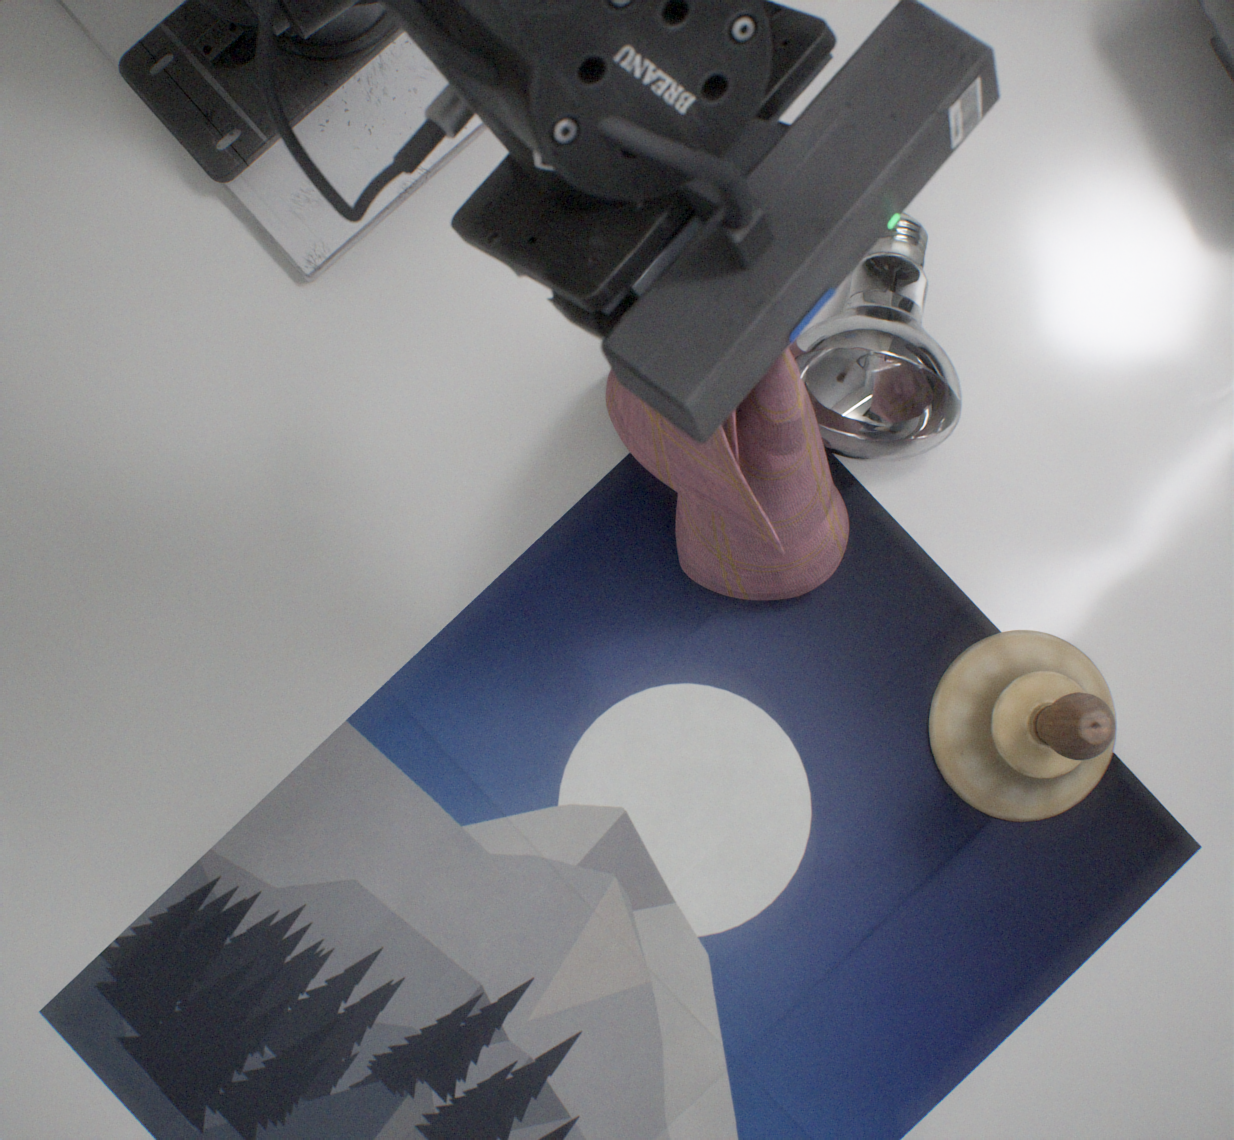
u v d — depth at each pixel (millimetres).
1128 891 1003
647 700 1010
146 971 1003
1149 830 1005
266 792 1009
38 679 1013
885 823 1006
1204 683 1010
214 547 1016
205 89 1009
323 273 1025
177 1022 1001
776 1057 999
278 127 602
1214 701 1009
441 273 1025
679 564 1014
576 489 1017
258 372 1022
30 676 1013
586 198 623
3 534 1017
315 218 1015
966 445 1018
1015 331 1021
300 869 1006
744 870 1005
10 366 1023
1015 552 1014
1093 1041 999
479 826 1007
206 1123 998
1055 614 1012
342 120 1018
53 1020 1001
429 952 1003
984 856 1005
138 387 1022
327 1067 999
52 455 1020
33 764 1010
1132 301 1022
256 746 1010
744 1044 999
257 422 1020
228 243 1026
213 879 1006
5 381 1022
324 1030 1001
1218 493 1016
